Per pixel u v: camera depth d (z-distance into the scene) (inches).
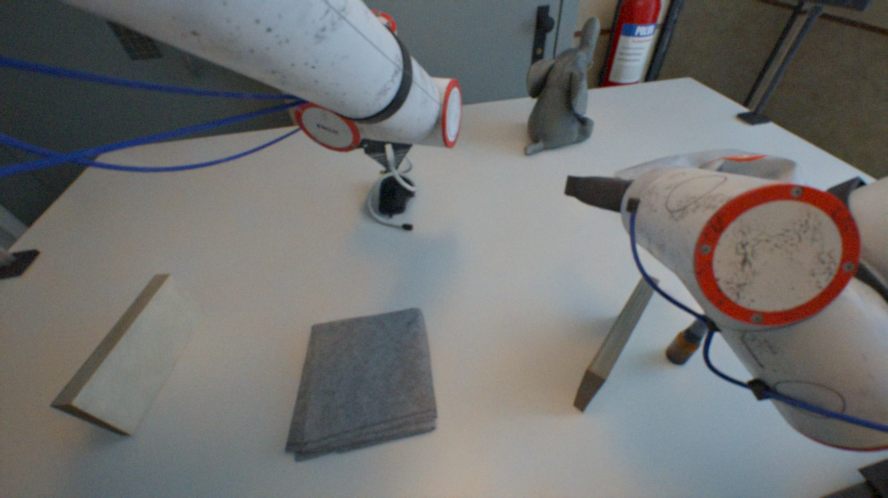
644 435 17.26
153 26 5.10
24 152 50.75
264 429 17.76
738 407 18.10
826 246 7.23
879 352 7.95
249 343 21.18
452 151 36.31
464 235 27.46
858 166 56.96
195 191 32.19
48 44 43.59
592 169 33.55
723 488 15.69
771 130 38.20
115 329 17.35
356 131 16.41
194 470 16.55
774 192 7.12
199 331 21.83
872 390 7.98
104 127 51.04
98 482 16.28
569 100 33.45
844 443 8.67
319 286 24.16
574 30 52.75
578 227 27.88
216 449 17.16
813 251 7.28
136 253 26.71
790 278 7.45
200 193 31.96
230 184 32.87
